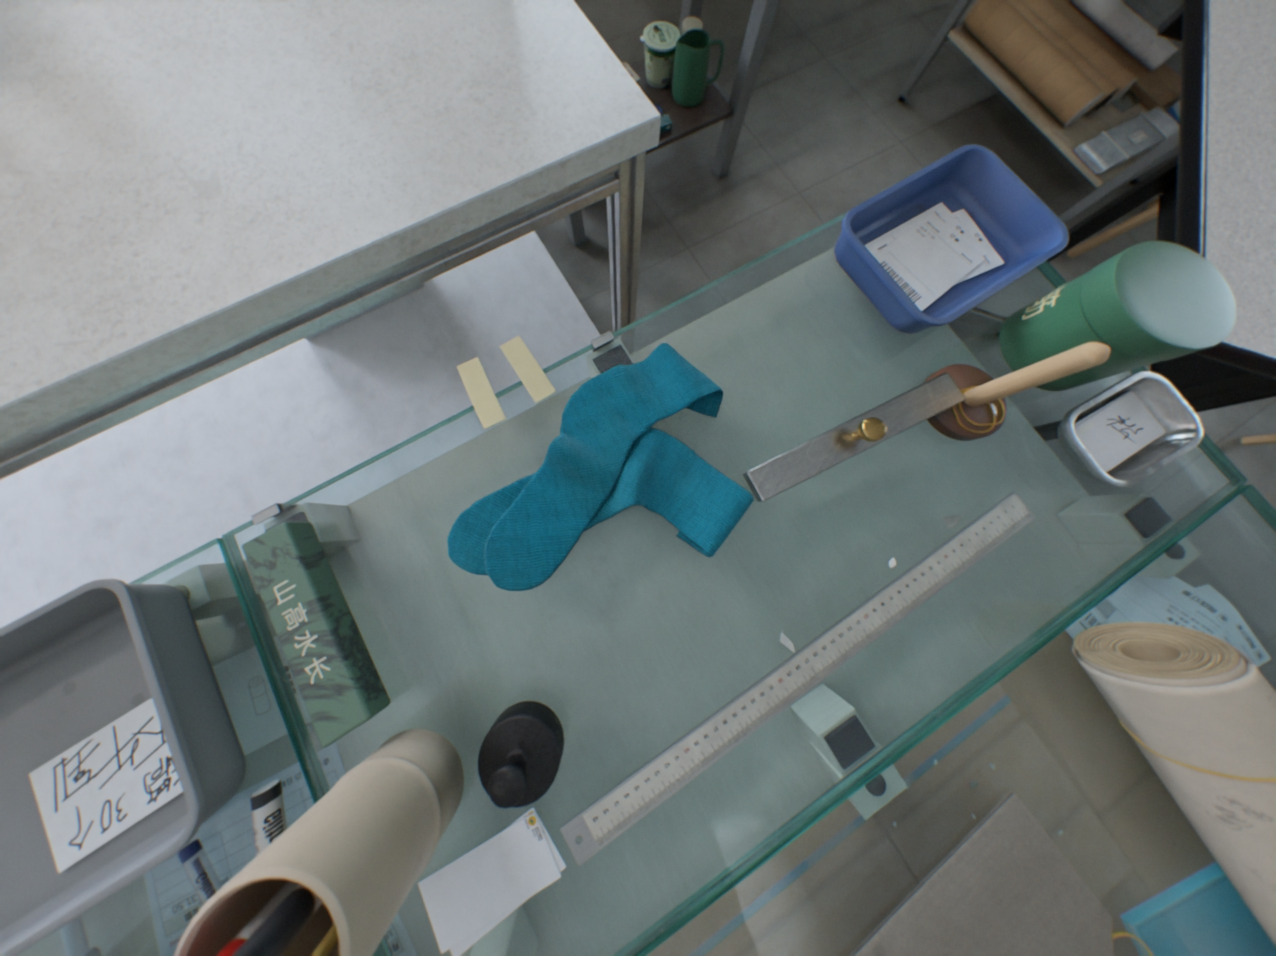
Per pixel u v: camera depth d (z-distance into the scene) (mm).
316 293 299
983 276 339
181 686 233
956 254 339
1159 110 1152
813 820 251
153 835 235
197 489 852
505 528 273
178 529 833
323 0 339
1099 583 295
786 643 271
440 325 955
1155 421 310
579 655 321
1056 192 1390
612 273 532
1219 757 212
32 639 240
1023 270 303
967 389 299
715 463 360
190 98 312
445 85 322
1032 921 237
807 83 1468
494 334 954
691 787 303
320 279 291
